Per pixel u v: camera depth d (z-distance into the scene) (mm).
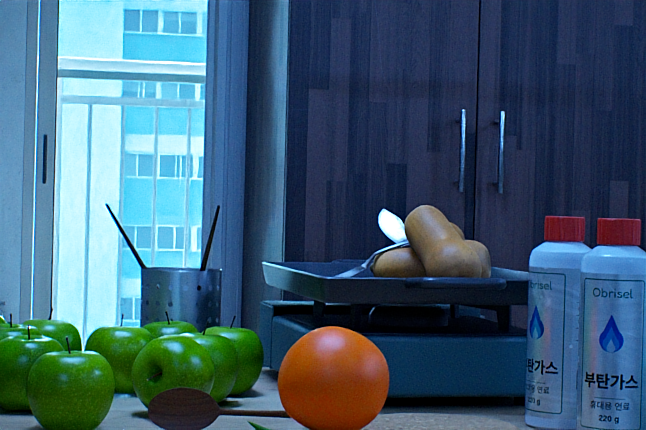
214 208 3444
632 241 1312
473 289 1493
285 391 1252
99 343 1547
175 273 1714
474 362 1529
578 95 3001
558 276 1392
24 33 4883
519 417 1479
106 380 1296
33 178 4897
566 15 2993
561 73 2993
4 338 1442
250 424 1295
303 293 1550
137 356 1422
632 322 1297
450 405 1553
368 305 1561
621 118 3021
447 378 1522
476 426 1353
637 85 3027
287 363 1259
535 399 1405
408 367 1512
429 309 1629
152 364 1405
